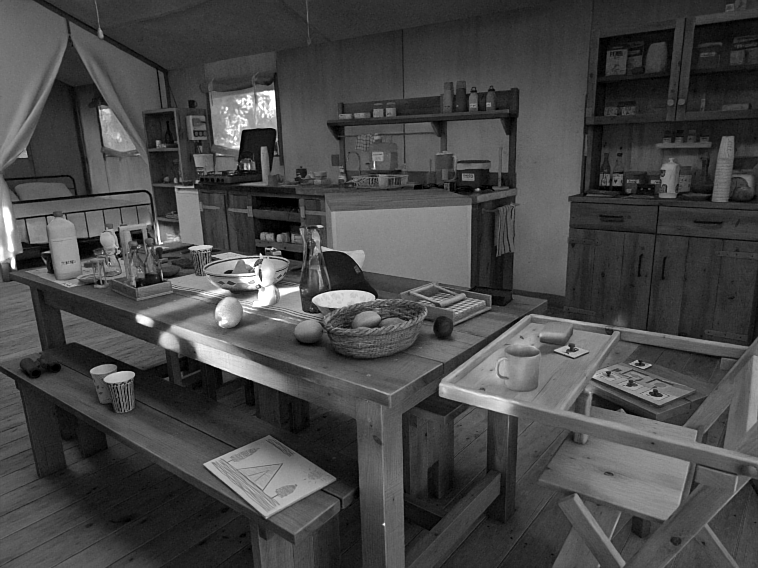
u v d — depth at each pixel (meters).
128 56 6.101
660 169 3.189
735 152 3.190
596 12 3.538
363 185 4.413
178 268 2.166
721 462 0.851
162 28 5.365
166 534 1.850
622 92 3.276
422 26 4.320
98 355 2.213
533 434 2.401
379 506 1.264
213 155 6.275
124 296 1.883
